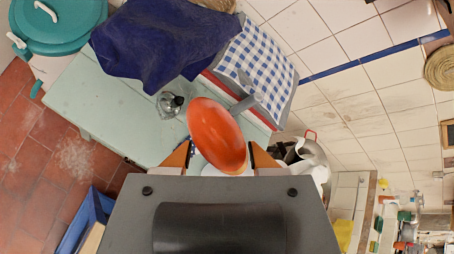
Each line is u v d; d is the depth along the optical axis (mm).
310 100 871
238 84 540
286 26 619
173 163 152
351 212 1105
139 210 103
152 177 123
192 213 89
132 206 105
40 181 861
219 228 84
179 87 528
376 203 1046
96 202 591
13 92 831
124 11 381
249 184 120
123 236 90
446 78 455
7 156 777
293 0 533
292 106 958
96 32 383
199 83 564
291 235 92
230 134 149
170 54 393
